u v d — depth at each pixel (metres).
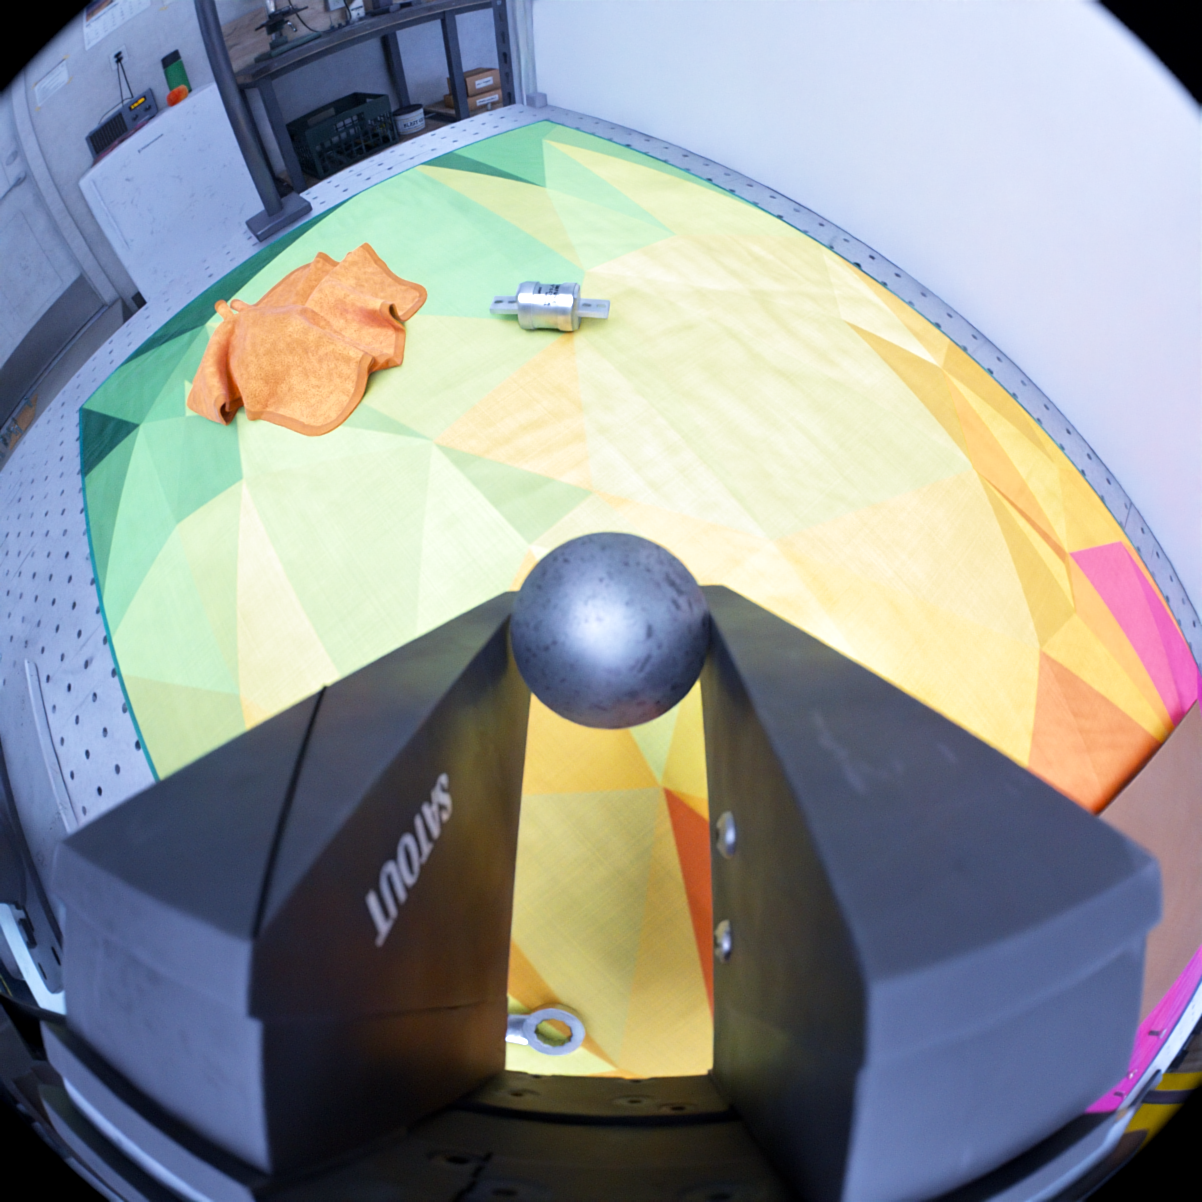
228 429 0.277
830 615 0.232
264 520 0.253
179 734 0.213
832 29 0.183
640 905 0.192
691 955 0.184
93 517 0.261
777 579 0.238
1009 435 0.271
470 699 0.067
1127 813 0.171
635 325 0.293
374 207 0.363
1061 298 0.223
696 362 0.283
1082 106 0.086
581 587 0.079
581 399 0.274
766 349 0.287
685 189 0.357
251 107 1.083
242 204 1.122
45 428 0.306
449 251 0.327
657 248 0.323
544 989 0.179
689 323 0.294
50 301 1.011
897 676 0.222
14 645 0.229
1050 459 0.266
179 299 0.344
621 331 0.292
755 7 0.202
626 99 0.379
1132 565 0.240
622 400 0.273
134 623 0.234
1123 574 0.237
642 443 0.263
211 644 0.230
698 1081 0.058
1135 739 0.200
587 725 0.087
